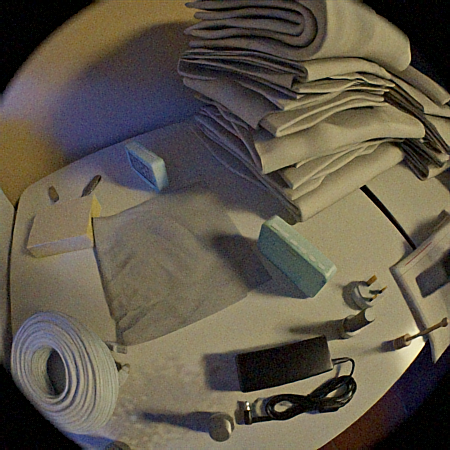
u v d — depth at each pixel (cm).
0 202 36.2
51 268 31.5
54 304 27.9
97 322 27.2
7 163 38.1
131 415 19.9
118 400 21.0
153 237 35.2
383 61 25.6
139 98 49.3
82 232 31.7
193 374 24.0
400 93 41.0
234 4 21.6
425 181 47.5
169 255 33.4
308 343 23.7
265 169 29.9
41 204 40.2
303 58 19.4
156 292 30.0
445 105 35.5
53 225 32.4
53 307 27.5
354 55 21.8
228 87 31.2
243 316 28.8
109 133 52.0
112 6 26.6
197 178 43.6
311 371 21.7
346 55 21.1
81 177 44.8
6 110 29.1
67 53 30.0
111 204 39.8
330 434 18.2
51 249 31.7
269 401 21.1
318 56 18.9
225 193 41.4
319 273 25.6
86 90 40.0
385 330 26.4
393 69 29.6
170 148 49.7
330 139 28.3
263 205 39.9
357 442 57.8
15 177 42.3
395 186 44.8
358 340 26.0
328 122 32.3
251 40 23.2
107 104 45.8
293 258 28.3
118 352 24.4
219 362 25.2
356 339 26.1
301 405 21.0
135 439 17.8
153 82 47.7
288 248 28.1
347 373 23.4
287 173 33.1
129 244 34.4
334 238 36.0
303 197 34.9
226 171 44.9
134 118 52.8
